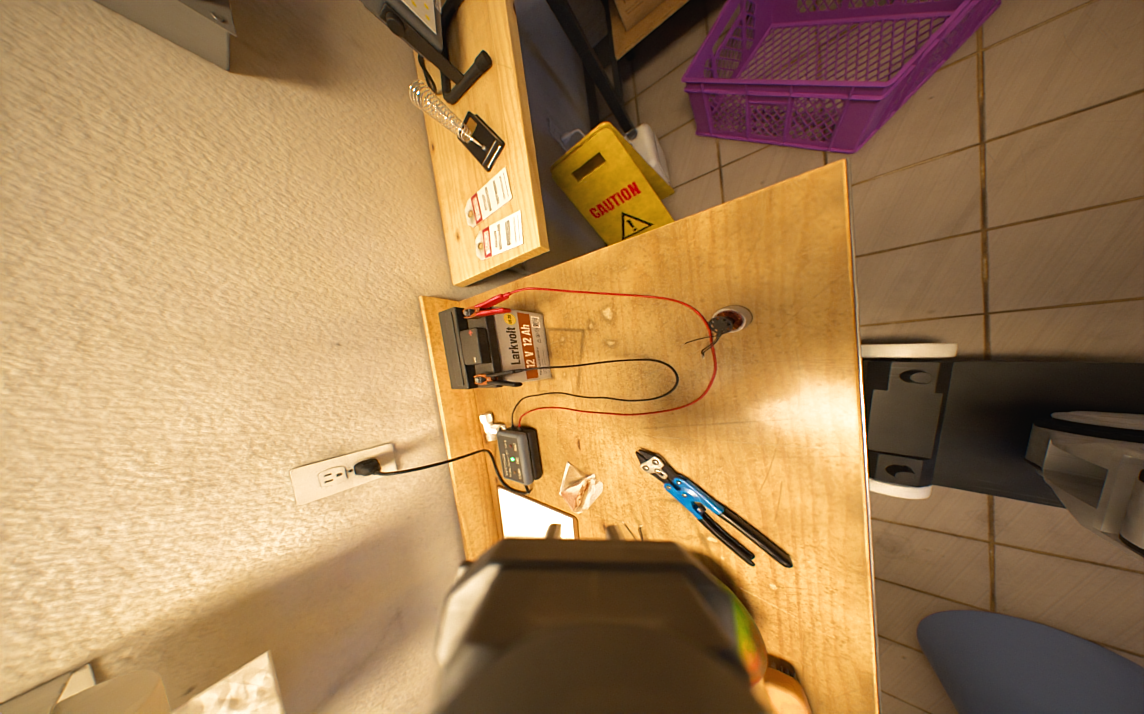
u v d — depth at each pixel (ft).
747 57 2.895
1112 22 1.808
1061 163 1.980
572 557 0.357
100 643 0.791
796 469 0.823
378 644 1.342
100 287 0.830
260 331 1.095
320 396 1.231
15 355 0.728
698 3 3.122
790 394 0.805
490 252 1.523
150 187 0.913
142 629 0.845
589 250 3.493
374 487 1.376
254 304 1.087
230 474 1.007
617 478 1.226
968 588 2.534
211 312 0.998
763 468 0.875
